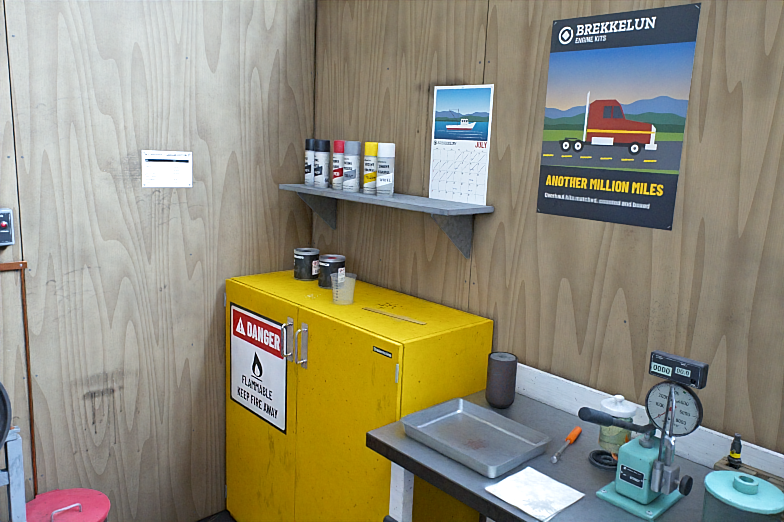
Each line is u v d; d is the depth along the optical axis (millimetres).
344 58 2760
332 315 2250
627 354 1931
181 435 2767
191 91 2545
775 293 1623
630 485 1537
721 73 1665
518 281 2199
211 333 2782
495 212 2243
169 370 2678
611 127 1897
